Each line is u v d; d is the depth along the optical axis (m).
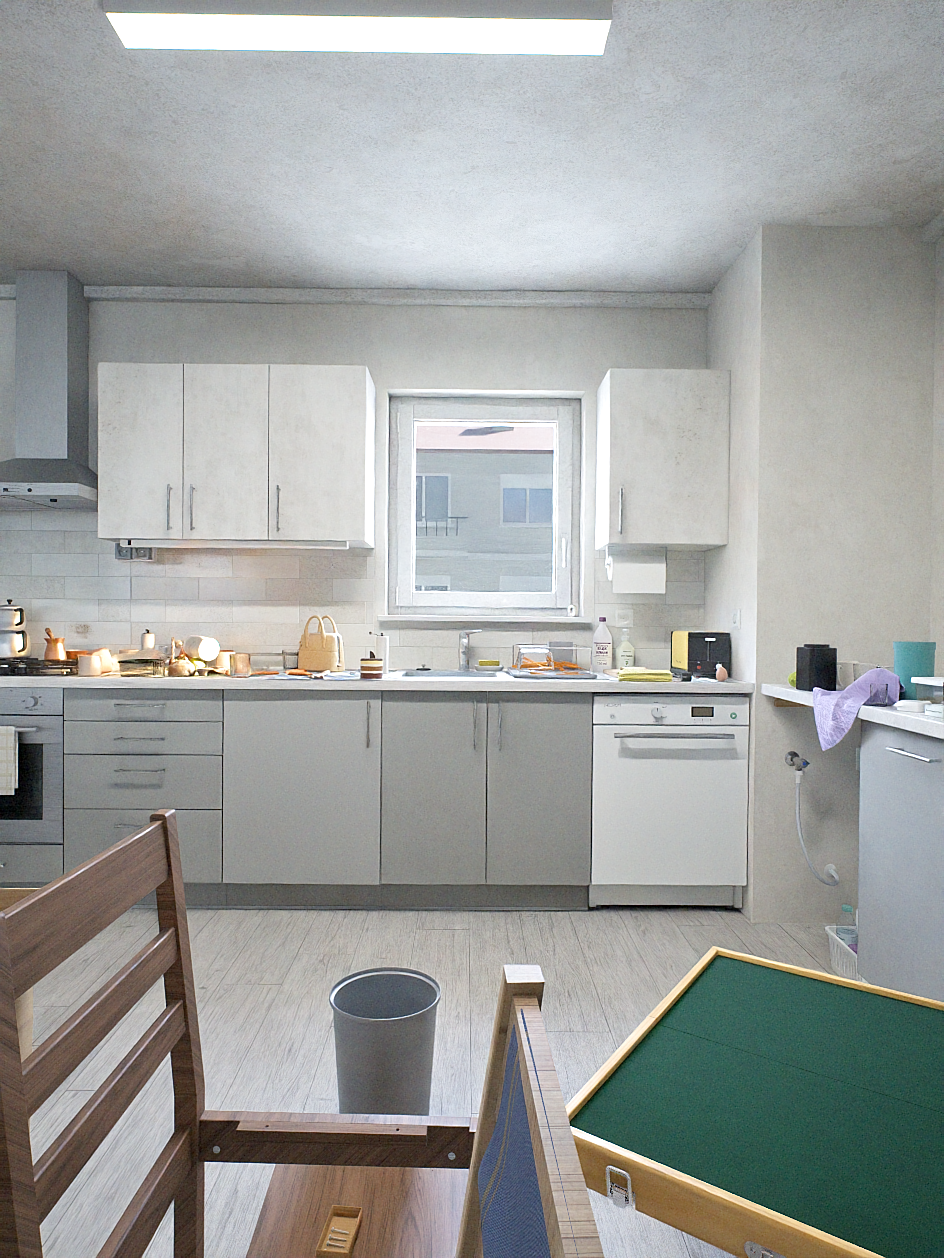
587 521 3.569
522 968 0.566
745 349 3.070
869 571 2.931
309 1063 1.993
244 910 3.029
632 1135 1.153
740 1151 1.120
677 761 2.985
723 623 3.304
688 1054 1.370
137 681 2.934
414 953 2.653
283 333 3.546
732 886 3.069
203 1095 1.108
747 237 3.004
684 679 2.991
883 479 2.927
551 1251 0.343
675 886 3.067
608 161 2.515
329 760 2.971
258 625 3.556
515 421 3.678
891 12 1.890
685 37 1.977
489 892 3.049
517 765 2.980
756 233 2.963
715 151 2.456
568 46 1.940
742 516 3.088
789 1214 1.002
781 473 2.923
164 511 3.225
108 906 0.911
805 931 2.871
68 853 2.971
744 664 3.052
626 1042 1.389
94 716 2.965
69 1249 1.402
